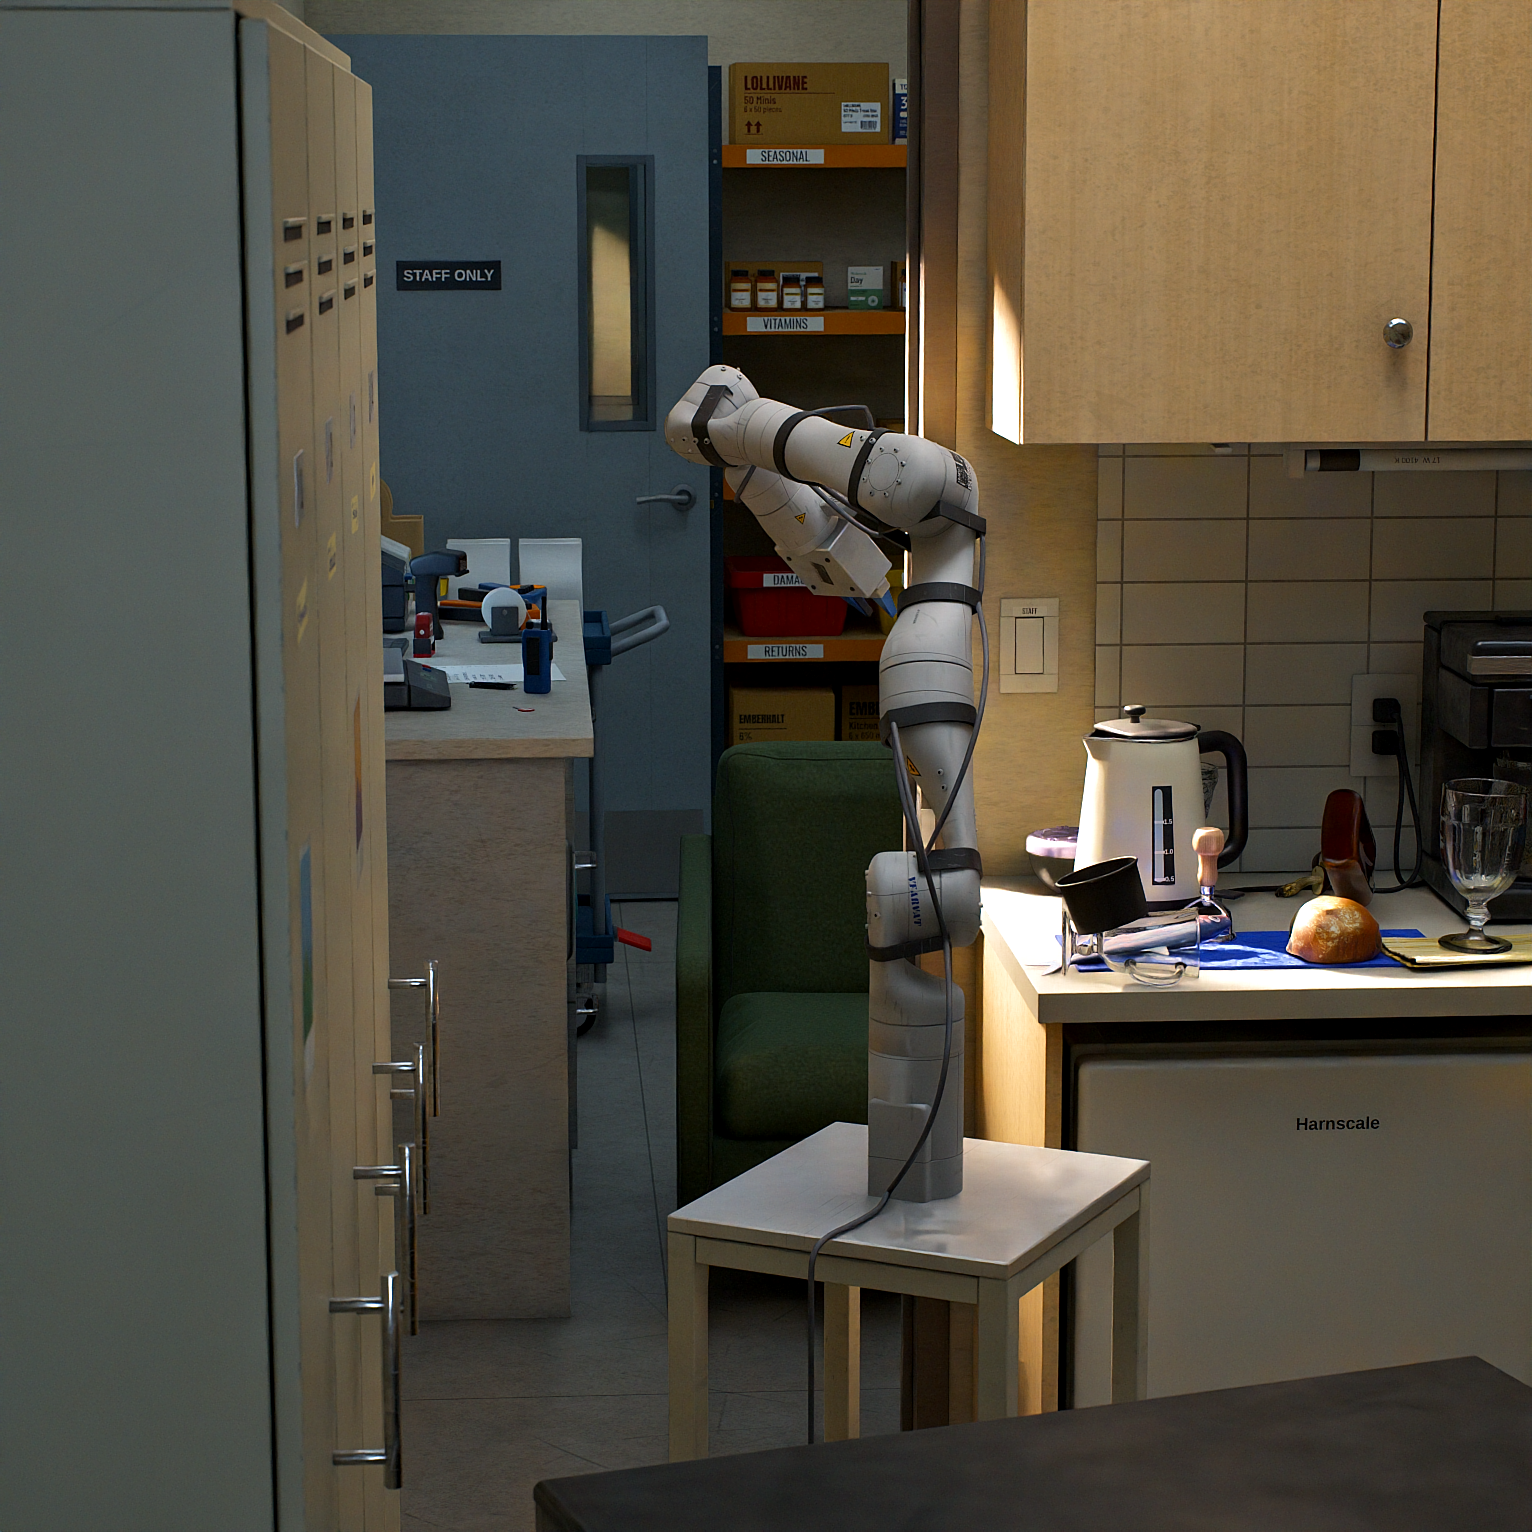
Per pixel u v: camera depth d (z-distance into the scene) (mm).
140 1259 1915
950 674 3373
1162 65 3774
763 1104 5350
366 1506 2606
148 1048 1896
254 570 1867
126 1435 1931
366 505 2795
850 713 9505
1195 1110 3679
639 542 8503
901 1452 2301
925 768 3360
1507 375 3855
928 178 4074
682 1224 3301
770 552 9727
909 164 4116
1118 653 4186
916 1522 2181
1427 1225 3717
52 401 1836
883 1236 3239
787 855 5823
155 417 1841
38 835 1873
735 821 5854
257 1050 1900
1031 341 3814
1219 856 4013
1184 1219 3698
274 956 1901
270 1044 1909
